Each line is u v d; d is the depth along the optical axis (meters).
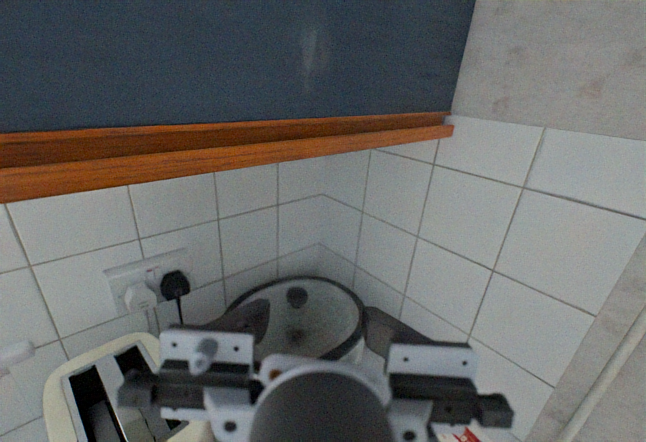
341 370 0.123
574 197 0.431
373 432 0.099
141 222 0.561
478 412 0.144
